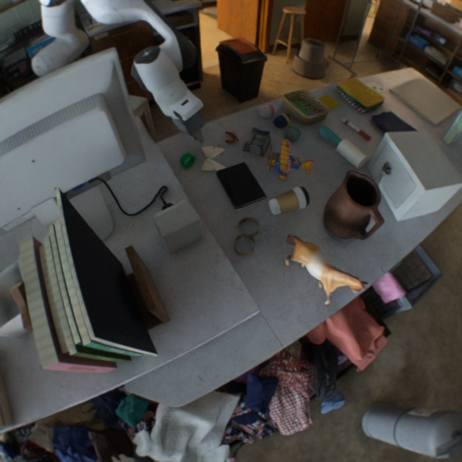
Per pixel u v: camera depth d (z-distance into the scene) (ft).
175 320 1.928
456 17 6.581
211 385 1.905
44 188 1.657
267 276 2.335
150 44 5.922
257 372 3.562
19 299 1.140
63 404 1.572
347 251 2.446
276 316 2.170
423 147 2.396
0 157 1.256
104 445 2.665
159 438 2.785
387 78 4.055
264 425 3.366
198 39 6.548
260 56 6.578
